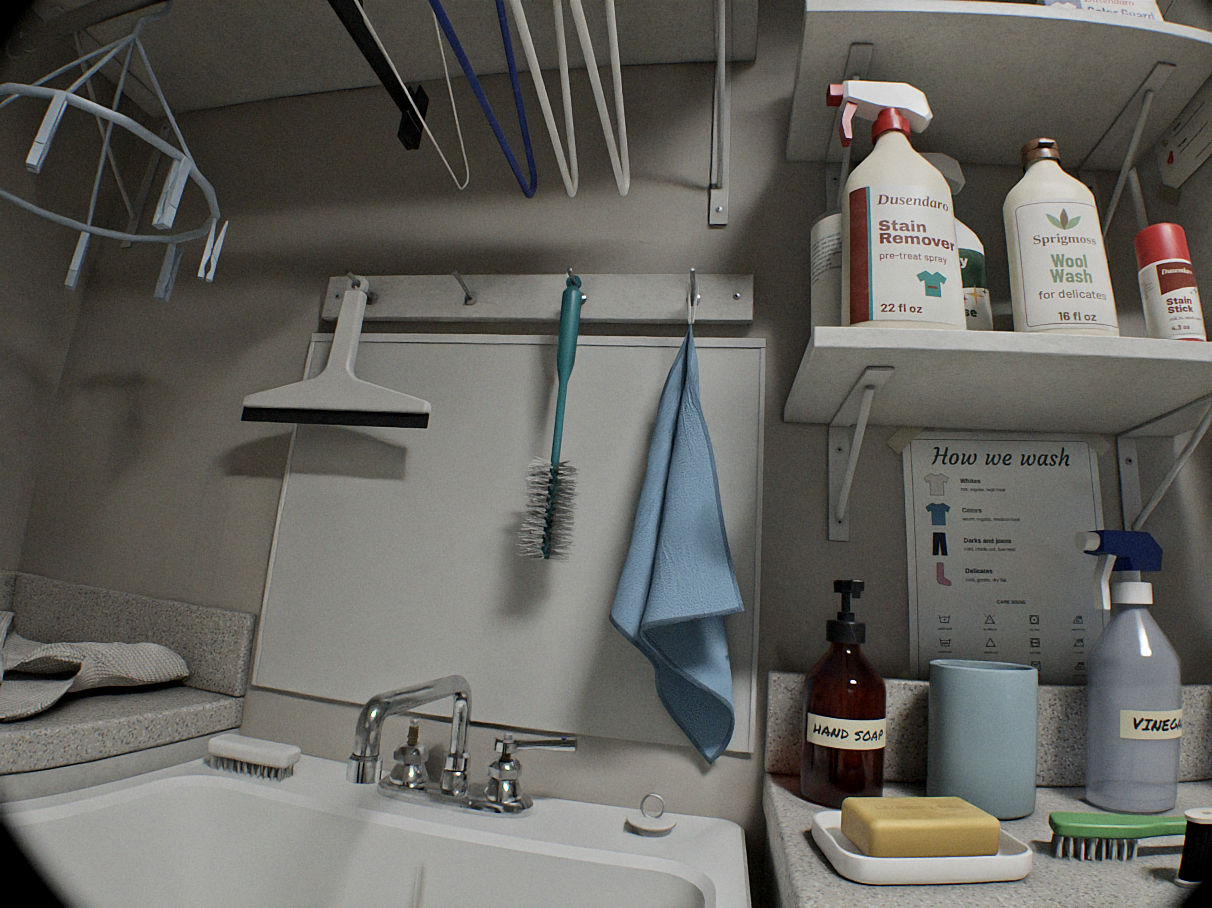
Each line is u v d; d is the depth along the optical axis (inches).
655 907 19.73
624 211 32.13
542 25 31.83
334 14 31.35
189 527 31.50
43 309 33.93
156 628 29.49
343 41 33.23
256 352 33.42
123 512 32.37
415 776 24.15
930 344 18.85
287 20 31.69
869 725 20.61
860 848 15.64
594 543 28.01
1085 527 25.23
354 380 29.23
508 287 31.24
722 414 28.58
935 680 21.49
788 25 33.59
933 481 26.66
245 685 28.67
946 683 20.93
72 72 33.58
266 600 29.55
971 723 19.92
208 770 23.57
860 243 21.43
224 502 31.53
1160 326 19.40
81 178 35.59
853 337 19.25
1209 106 22.40
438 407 30.73
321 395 29.28
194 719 25.40
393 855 21.35
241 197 36.37
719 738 24.95
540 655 27.18
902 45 23.50
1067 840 15.94
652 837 22.25
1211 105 22.25
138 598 30.05
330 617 28.96
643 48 32.95
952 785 19.86
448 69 35.23
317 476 30.81
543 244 32.35
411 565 29.00
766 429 28.36
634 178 32.52
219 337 34.08
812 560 26.72
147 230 37.08
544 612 27.60
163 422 33.33
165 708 24.22
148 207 37.58
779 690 24.87
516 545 28.51
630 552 24.72
